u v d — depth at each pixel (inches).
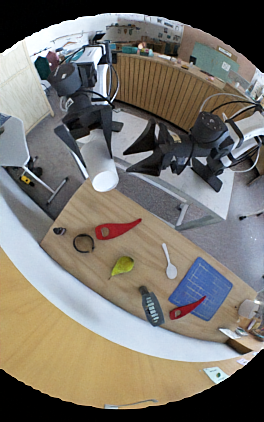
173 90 42.33
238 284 17.72
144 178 47.45
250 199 54.70
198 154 10.49
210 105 37.61
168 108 54.34
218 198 20.82
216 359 7.12
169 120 62.34
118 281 18.73
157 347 10.39
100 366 3.78
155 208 53.50
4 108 34.37
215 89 28.82
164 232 20.30
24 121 51.36
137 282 18.68
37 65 43.07
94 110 7.88
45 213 48.39
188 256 19.43
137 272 19.03
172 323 16.81
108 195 21.56
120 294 18.27
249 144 10.88
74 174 56.82
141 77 43.58
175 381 2.79
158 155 9.47
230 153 13.86
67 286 14.95
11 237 14.57
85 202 21.33
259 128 6.98
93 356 4.47
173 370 4.36
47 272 14.62
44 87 70.60
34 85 38.44
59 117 66.10
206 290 17.87
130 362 4.92
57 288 12.96
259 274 44.82
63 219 20.74
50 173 57.17
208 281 18.23
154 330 15.00
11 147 20.87
